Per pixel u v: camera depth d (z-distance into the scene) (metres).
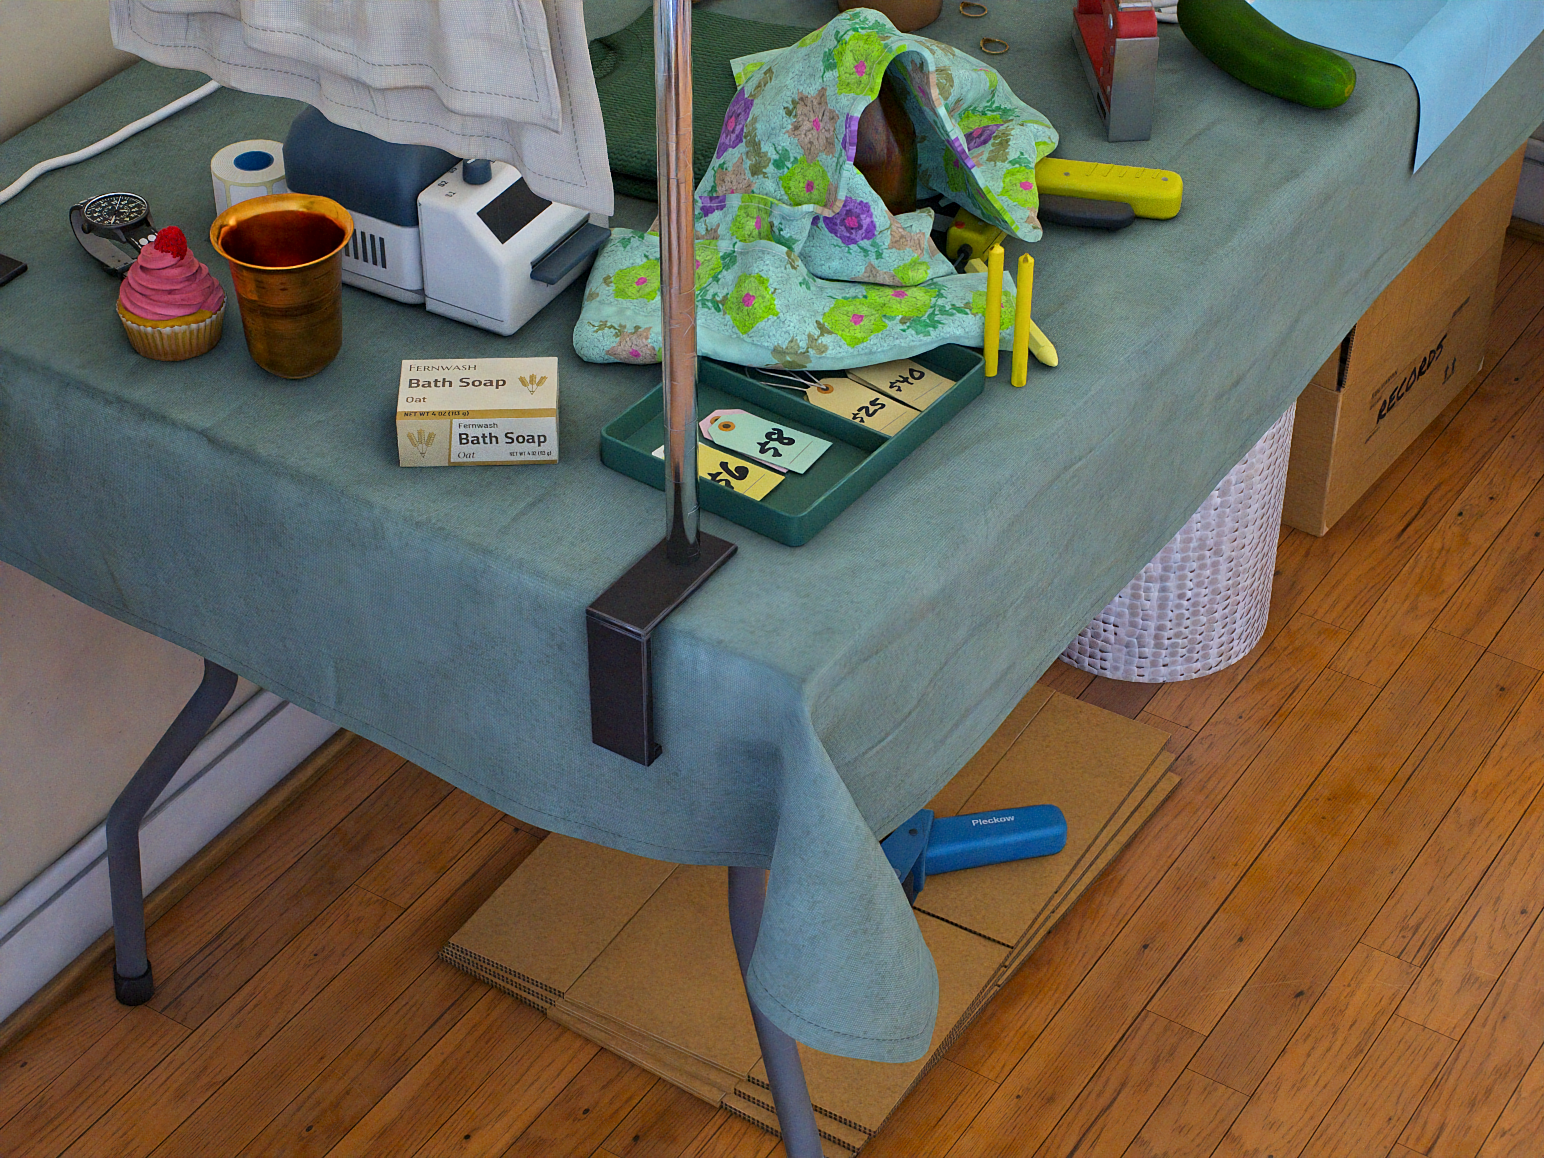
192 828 2.539
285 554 1.789
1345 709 2.733
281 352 1.808
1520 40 2.306
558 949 2.459
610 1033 2.403
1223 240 1.962
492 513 1.729
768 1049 2.038
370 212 1.859
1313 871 2.567
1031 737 2.666
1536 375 3.153
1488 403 3.113
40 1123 2.342
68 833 2.420
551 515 1.727
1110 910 2.529
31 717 2.329
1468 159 2.314
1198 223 1.978
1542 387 3.136
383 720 1.834
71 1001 2.444
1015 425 1.798
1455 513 2.965
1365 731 2.709
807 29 2.113
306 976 2.466
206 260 1.939
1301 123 2.081
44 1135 2.332
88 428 1.830
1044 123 2.052
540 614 1.694
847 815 1.643
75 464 1.852
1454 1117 2.351
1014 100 2.095
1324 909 2.531
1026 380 1.835
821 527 1.714
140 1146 2.324
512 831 2.603
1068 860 2.543
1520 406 3.108
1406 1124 2.346
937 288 1.843
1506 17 2.258
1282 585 2.874
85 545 1.900
